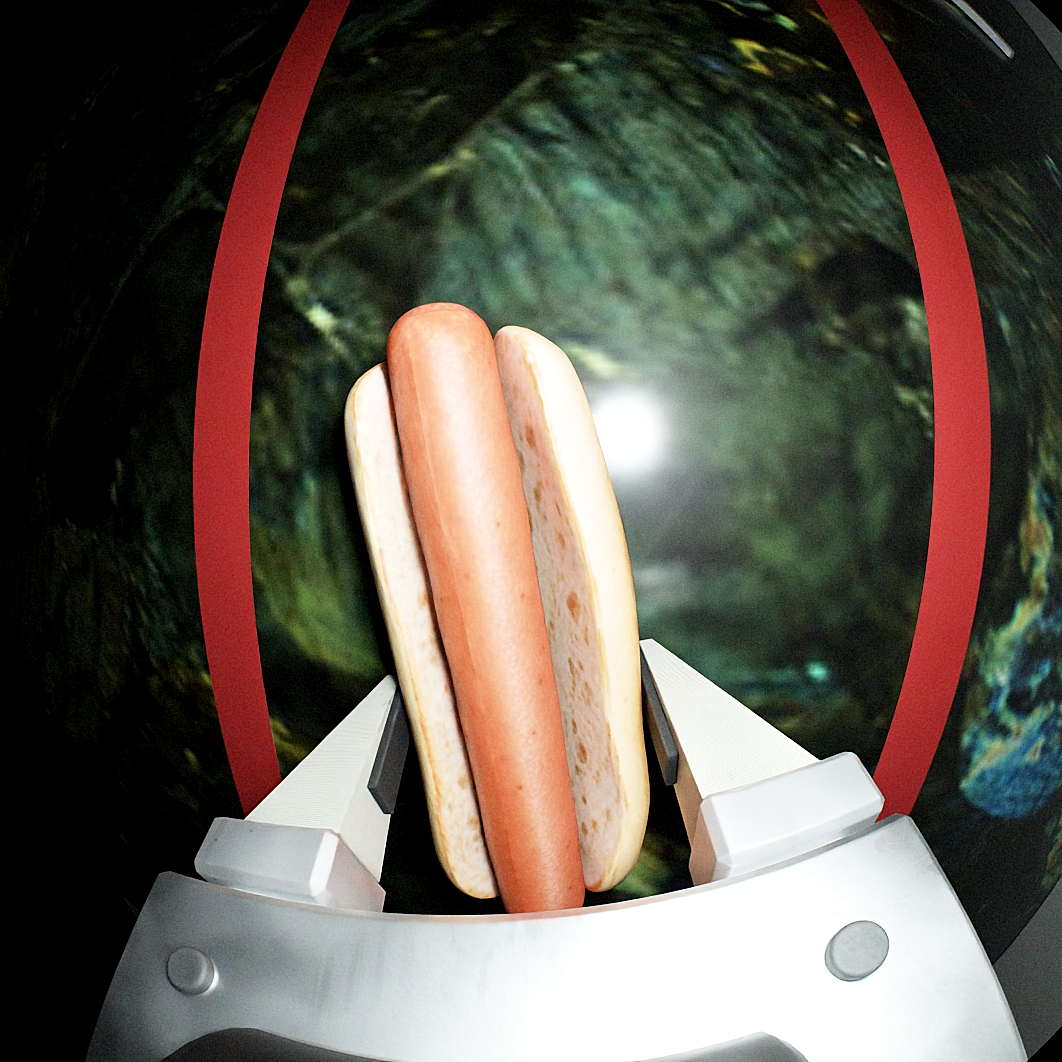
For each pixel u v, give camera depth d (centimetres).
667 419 10.0
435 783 8.3
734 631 10.2
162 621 12.9
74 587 13.9
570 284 9.9
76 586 13.9
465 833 8.5
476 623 7.4
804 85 7.9
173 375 11.8
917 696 9.6
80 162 12.2
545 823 7.5
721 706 7.2
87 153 12.0
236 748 13.0
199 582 12.4
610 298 9.8
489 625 7.4
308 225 10.7
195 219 11.2
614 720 7.8
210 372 11.6
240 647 12.4
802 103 8.1
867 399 9.1
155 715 13.7
